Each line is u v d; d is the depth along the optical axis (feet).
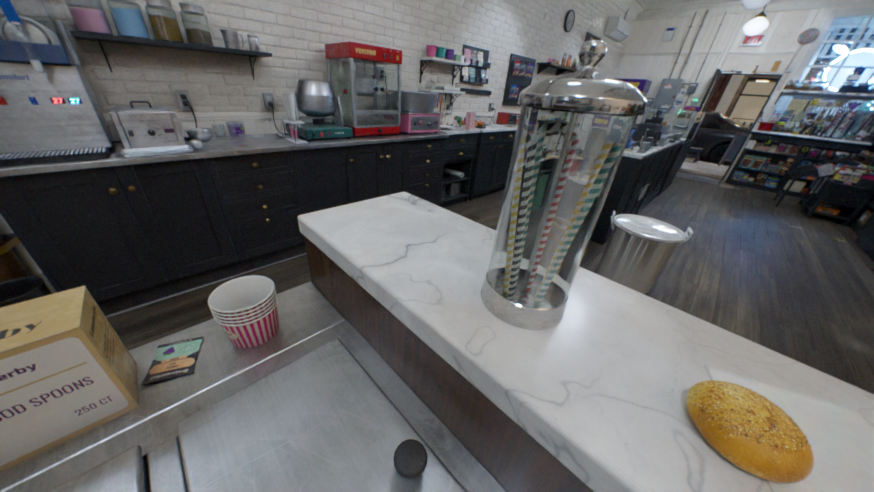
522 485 0.969
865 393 0.902
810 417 0.816
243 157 5.772
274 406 1.225
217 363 1.441
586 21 16.225
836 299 7.543
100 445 1.085
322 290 1.969
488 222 10.638
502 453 0.998
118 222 4.873
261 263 7.118
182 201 5.383
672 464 0.692
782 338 6.076
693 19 18.668
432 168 9.712
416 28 9.178
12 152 4.097
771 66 17.088
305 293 1.966
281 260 7.458
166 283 5.876
